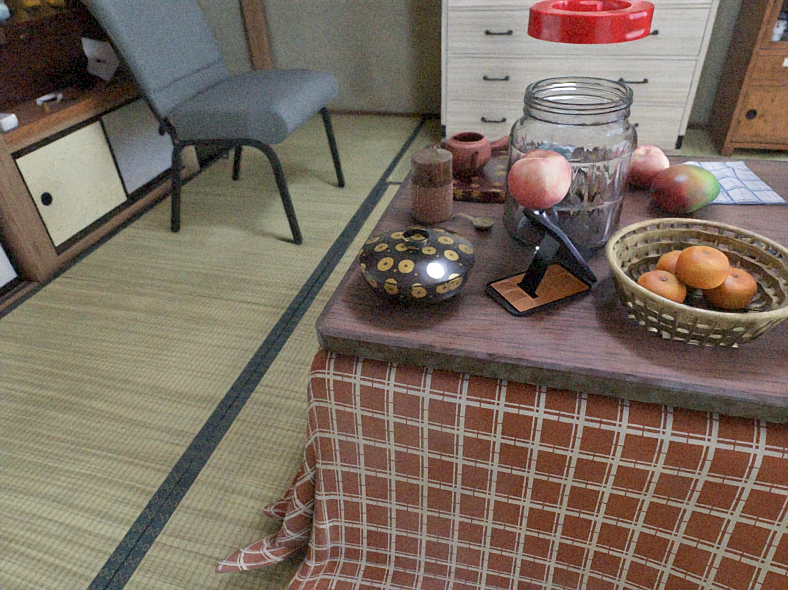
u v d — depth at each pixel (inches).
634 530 31.33
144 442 49.99
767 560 28.83
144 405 53.81
